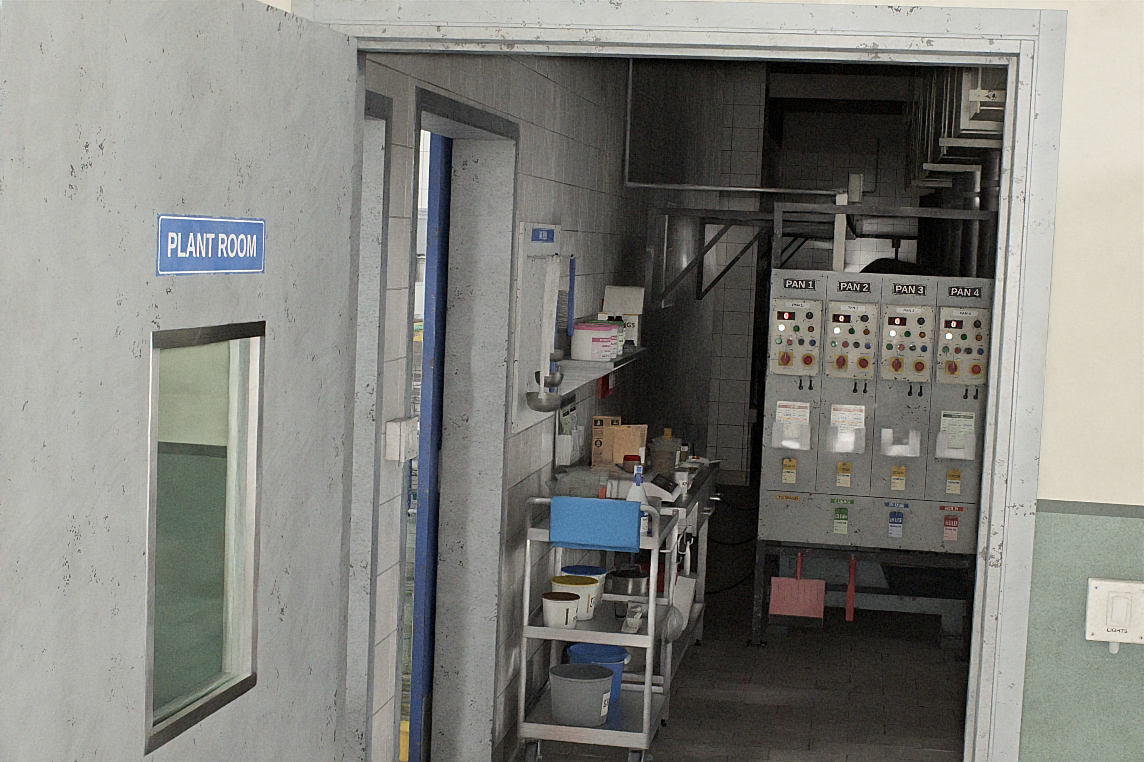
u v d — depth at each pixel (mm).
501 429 5543
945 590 8274
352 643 4106
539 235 5882
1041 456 2542
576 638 5751
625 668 6491
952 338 7489
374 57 3886
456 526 5594
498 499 5562
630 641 5720
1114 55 2480
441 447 5584
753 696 6968
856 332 7559
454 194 5509
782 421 7742
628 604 6103
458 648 5625
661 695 6325
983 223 8231
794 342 7609
